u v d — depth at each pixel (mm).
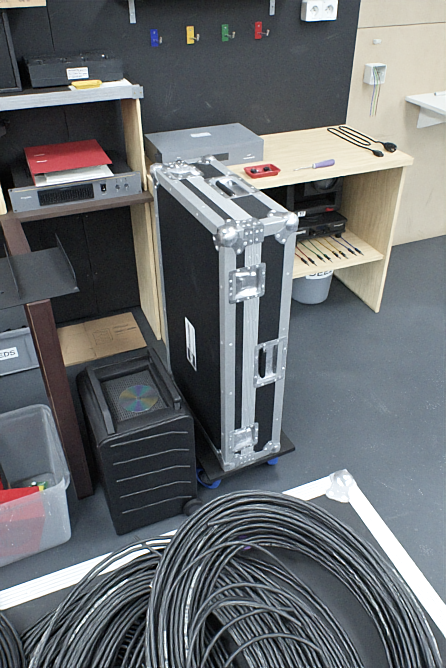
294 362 2478
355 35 2469
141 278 2649
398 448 2064
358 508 986
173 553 799
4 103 1821
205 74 2318
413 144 3016
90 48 2104
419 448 2064
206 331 1608
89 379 1657
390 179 2448
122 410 1637
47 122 2191
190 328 1742
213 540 813
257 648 757
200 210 1403
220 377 1597
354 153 2352
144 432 1551
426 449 2059
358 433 2127
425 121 2889
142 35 2147
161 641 676
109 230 2543
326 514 877
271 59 2387
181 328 1835
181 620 716
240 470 1816
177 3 2131
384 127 2886
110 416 1524
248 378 1606
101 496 1898
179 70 2270
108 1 2042
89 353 2526
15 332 2310
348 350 2546
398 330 2670
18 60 2038
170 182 1560
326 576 883
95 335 2638
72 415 1671
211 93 2371
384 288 2982
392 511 1841
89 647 725
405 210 3258
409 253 3301
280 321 1537
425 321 2729
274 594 852
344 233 2813
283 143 2468
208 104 2393
